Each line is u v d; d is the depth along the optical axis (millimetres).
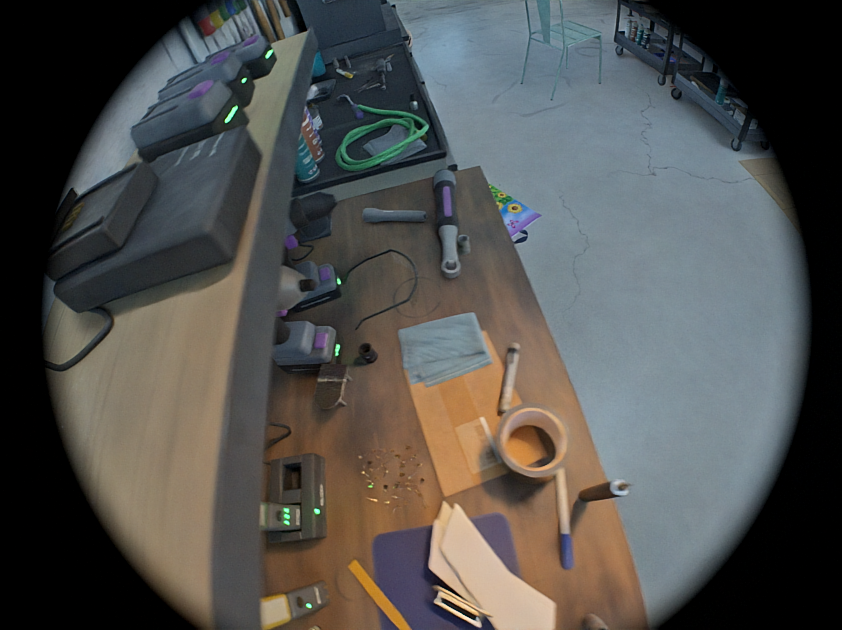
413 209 838
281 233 286
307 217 562
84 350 220
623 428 1299
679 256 1664
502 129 2508
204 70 362
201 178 240
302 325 593
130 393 197
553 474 426
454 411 554
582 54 3057
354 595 440
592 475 472
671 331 1467
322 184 901
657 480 1176
